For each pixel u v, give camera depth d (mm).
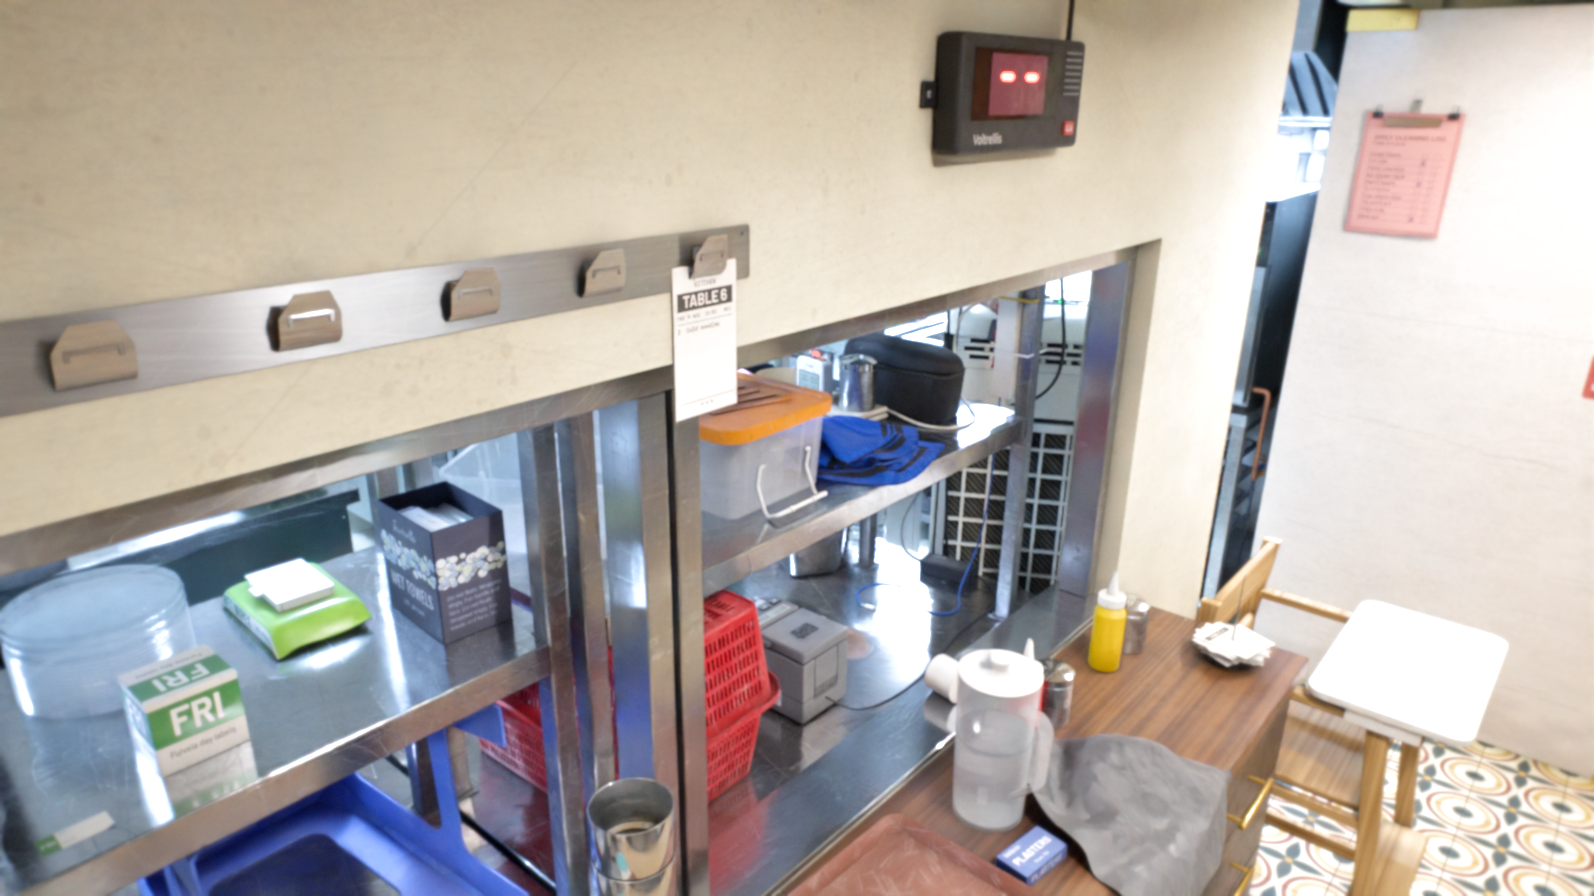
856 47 997
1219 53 1724
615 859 826
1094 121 1427
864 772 1455
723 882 1251
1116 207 1550
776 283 988
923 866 1293
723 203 907
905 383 1846
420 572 1088
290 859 1378
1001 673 1313
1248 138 1937
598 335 833
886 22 1024
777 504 1470
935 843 1319
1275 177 3684
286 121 611
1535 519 2731
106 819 828
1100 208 1508
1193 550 2301
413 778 1445
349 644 1091
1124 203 1569
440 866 1358
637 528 988
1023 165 1303
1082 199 1455
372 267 673
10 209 519
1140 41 1480
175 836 833
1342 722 2113
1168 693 1676
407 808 1472
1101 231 1529
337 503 2486
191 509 658
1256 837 1877
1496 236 2628
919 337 3994
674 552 1033
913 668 1850
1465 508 2833
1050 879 1278
